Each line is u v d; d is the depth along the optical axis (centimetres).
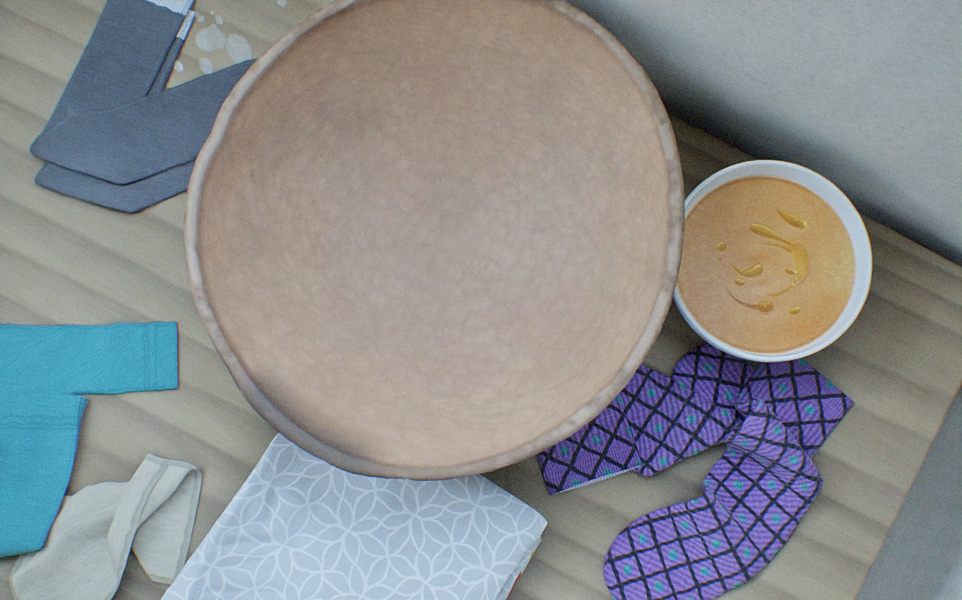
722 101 91.0
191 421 91.0
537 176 91.2
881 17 68.3
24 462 89.9
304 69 86.6
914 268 92.8
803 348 87.0
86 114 94.3
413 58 89.1
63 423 90.4
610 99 86.7
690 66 88.2
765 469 89.0
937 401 91.0
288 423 79.1
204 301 81.5
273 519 87.6
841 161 89.8
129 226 93.7
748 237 88.6
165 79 95.5
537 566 89.0
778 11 73.8
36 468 90.1
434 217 92.4
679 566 88.5
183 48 96.2
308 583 87.1
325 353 86.7
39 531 87.9
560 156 90.3
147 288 92.8
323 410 82.9
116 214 93.8
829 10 70.6
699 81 89.8
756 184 89.3
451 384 87.2
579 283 88.3
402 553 87.3
